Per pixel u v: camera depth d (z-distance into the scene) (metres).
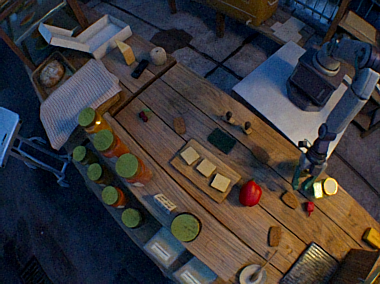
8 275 1.179
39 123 1.902
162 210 0.598
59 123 0.763
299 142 0.630
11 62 2.488
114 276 1.286
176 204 0.603
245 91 0.925
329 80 0.679
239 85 0.940
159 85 0.916
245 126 0.753
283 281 0.560
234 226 0.664
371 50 0.298
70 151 0.812
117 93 0.860
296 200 0.669
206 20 2.343
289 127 0.842
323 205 0.661
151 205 0.605
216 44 2.153
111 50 1.044
